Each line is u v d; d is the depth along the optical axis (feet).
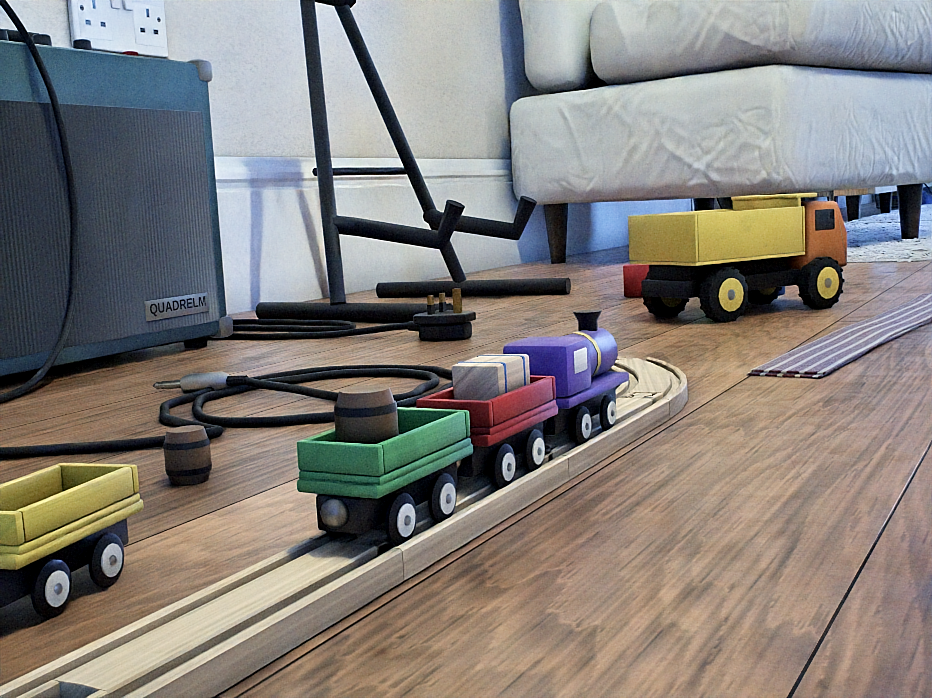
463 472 1.523
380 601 1.241
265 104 5.137
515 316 4.110
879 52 6.209
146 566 1.410
